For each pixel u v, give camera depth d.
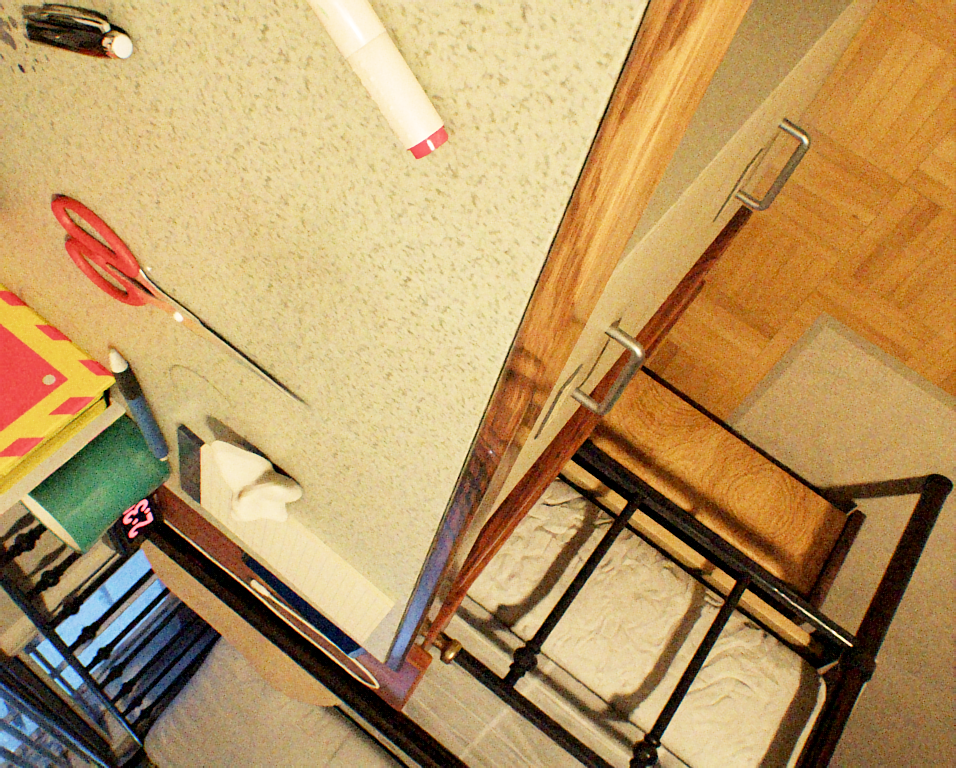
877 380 1.221
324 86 0.295
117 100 0.384
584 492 1.249
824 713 1.060
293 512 0.624
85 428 0.689
